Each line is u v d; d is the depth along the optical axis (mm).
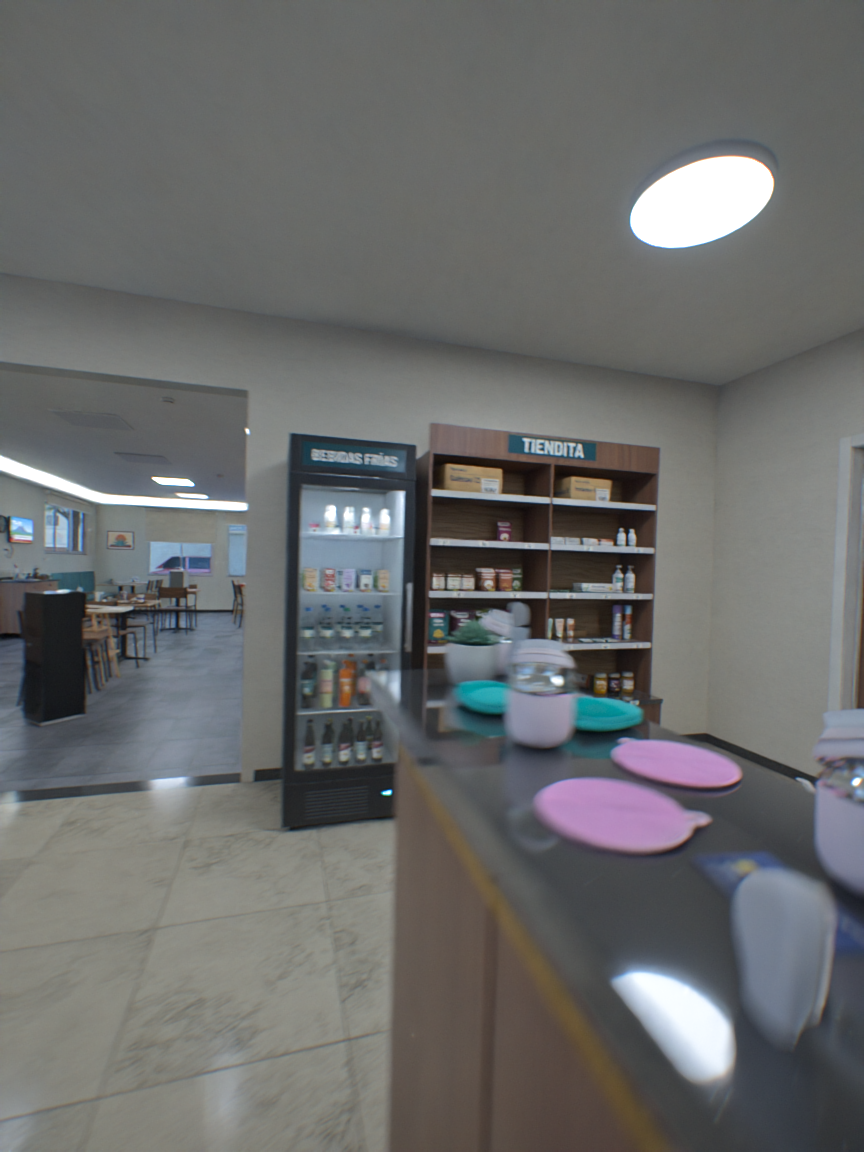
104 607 5460
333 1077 1300
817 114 1595
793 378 3345
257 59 1468
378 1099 1250
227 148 1788
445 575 3148
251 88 1559
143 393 4471
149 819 2561
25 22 1383
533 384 3473
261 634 3026
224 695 4951
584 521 3589
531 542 3338
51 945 1716
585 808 389
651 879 313
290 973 1626
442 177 1895
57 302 2688
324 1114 1213
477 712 662
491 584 3165
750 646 3612
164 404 4773
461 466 2980
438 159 1811
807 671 3220
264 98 1591
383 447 2537
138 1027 1424
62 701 4013
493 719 634
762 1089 187
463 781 448
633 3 1297
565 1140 364
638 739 573
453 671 808
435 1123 648
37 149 1815
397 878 873
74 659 4077
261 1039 1399
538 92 1546
